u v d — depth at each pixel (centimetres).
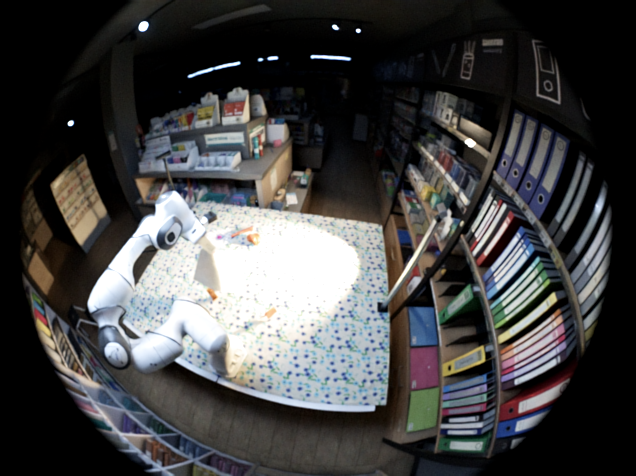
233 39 245.5
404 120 222.4
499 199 55.5
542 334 19.4
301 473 51.9
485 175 62.5
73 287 113.1
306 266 115.2
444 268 123.5
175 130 144.5
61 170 234.1
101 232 211.0
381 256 123.1
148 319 75.1
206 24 125.4
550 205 27.0
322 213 274.6
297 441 79.2
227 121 139.0
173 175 151.3
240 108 134.7
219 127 141.4
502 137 46.4
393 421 80.9
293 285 105.2
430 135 145.3
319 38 301.0
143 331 68.6
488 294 54.8
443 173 107.9
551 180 23.8
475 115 76.6
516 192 43.8
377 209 289.3
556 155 18.9
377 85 516.0
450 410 42.6
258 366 70.8
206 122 139.9
